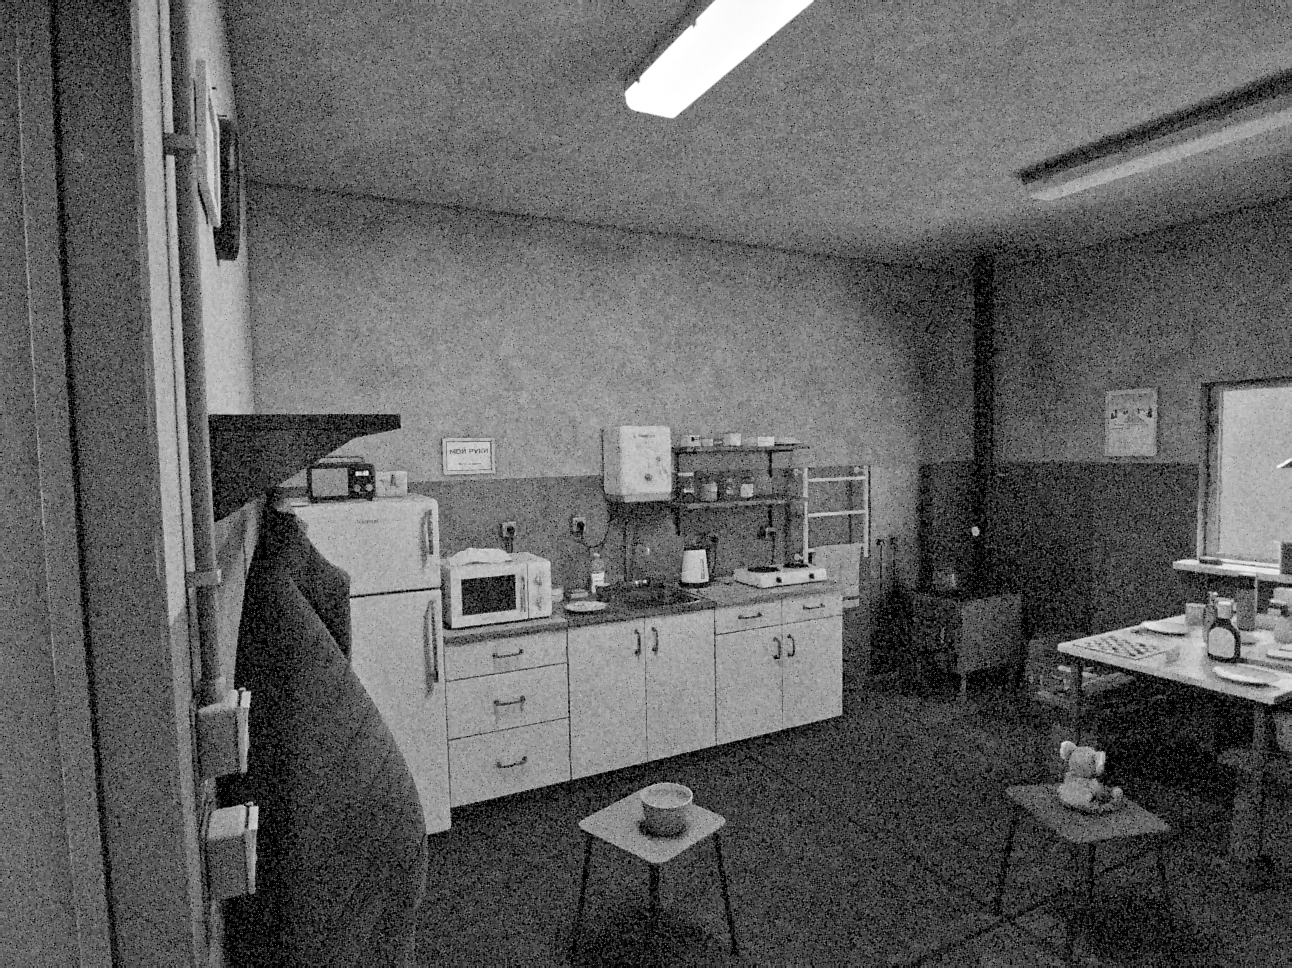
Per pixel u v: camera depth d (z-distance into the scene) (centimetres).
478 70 227.8
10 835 53.4
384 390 345.9
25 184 51.2
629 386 404.1
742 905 258.7
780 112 261.3
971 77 237.0
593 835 223.0
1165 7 197.5
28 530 53.2
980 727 415.5
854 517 483.3
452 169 308.8
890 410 493.5
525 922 251.4
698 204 360.9
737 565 442.5
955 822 311.9
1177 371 407.4
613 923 250.2
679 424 419.6
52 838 54.6
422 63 222.6
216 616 76.8
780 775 361.2
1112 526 444.4
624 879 276.1
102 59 53.8
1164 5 196.6
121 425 55.5
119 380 55.3
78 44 53.1
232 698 78.3
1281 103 239.8
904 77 236.7
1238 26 206.5
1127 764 362.5
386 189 330.5
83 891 54.7
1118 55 223.1
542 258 378.0
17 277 52.2
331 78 230.0
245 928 93.9
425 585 297.3
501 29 205.4
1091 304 449.6
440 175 315.2
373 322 342.1
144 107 61.7
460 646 313.9
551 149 290.4
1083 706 326.7
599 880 275.7
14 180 51.8
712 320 426.4
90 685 55.1
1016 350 497.7
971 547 535.9
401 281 347.0
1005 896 259.6
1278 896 253.0
